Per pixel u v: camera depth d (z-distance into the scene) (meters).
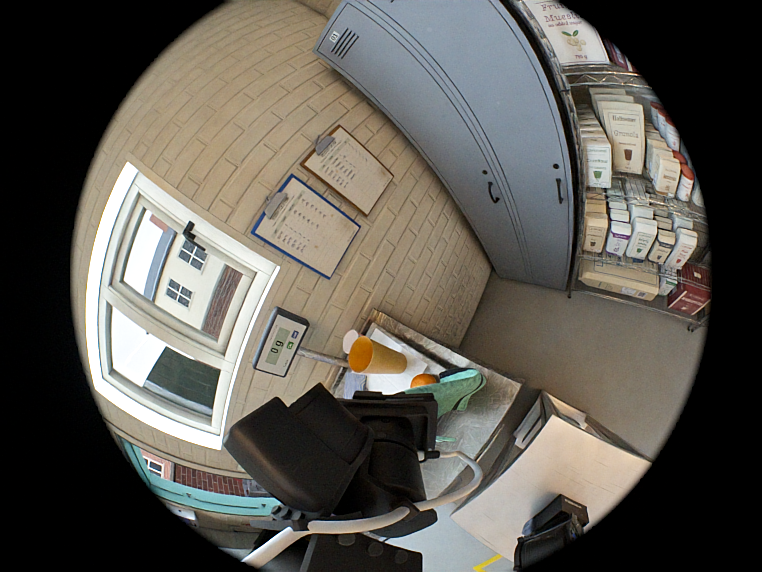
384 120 0.650
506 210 0.721
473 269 1.269
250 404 0.512
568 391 0.665
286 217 0.514
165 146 0.196
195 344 0.441
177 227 0.367
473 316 1.405
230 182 0.391
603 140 0.203
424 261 0.942
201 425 0.409
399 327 0.695
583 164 0.290
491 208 0.770
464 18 0.123
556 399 0.628
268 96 0.362
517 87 0.247
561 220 0.551
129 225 0.205
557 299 0.980
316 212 0.569
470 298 1.317
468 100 0.367
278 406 0.063
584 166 0.294
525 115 0.310
